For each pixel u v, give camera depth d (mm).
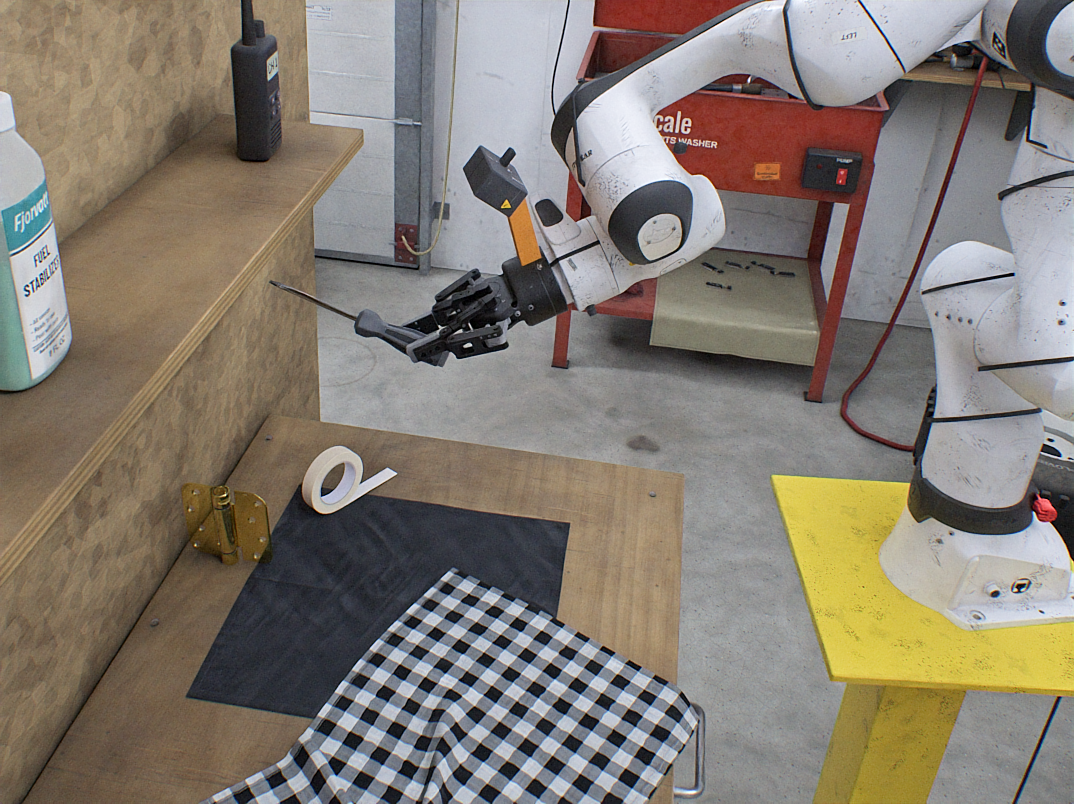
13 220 663
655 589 1220
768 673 2298
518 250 1112
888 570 1269
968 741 2169
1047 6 880
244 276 882
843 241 2978
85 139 928
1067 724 2218
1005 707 2249
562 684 1093
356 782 983
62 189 902
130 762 991
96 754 997
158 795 963
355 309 3579
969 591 1209
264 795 967
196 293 840
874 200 3486
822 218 3500
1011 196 1054
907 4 927
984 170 3381
